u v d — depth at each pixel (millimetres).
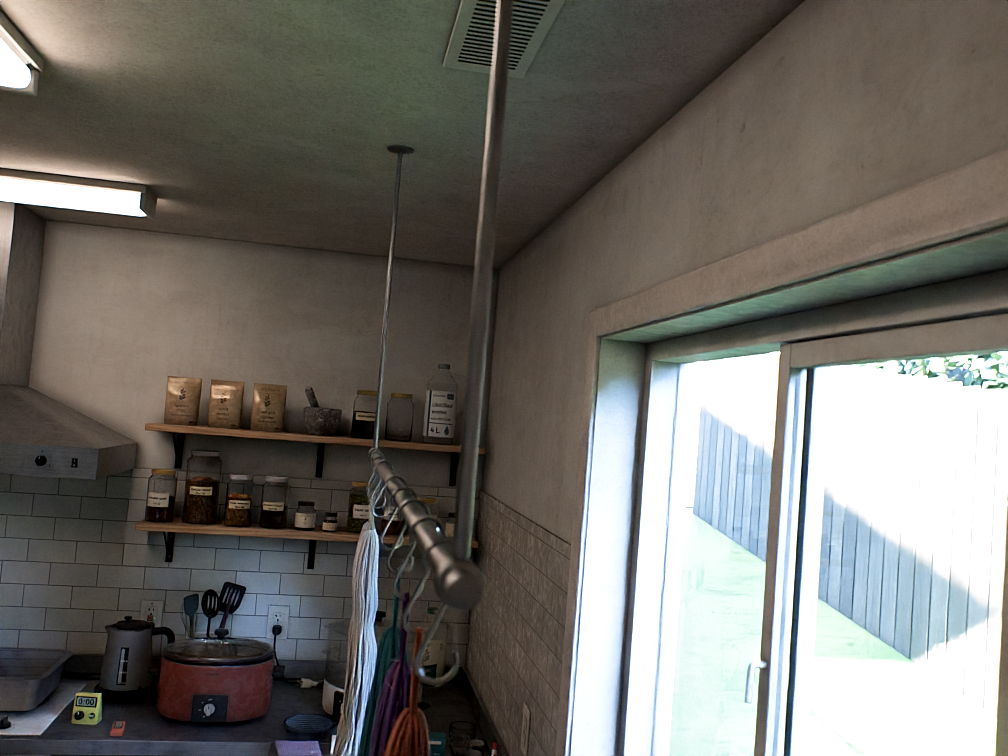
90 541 3027
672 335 1723
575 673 1867
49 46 1474
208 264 3134
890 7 934
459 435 3273
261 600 3121
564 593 1988
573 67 1390
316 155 1993
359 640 1655
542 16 1211
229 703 2612
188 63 1501
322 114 1709
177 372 3103
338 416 3064
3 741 2398
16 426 2596
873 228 904
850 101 996
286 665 3114
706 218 1379
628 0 1159
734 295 1230
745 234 1236
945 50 838
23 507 2993
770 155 1181
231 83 1580
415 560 3222
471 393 507
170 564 3071
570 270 2221
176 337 3106
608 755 1869
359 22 1289
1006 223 732
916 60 881
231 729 2598
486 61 1377
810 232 1026
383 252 3151
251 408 3143
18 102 1782
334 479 3186
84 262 3061
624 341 1907
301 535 2959
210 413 3005
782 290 1115
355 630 1667
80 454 2574
